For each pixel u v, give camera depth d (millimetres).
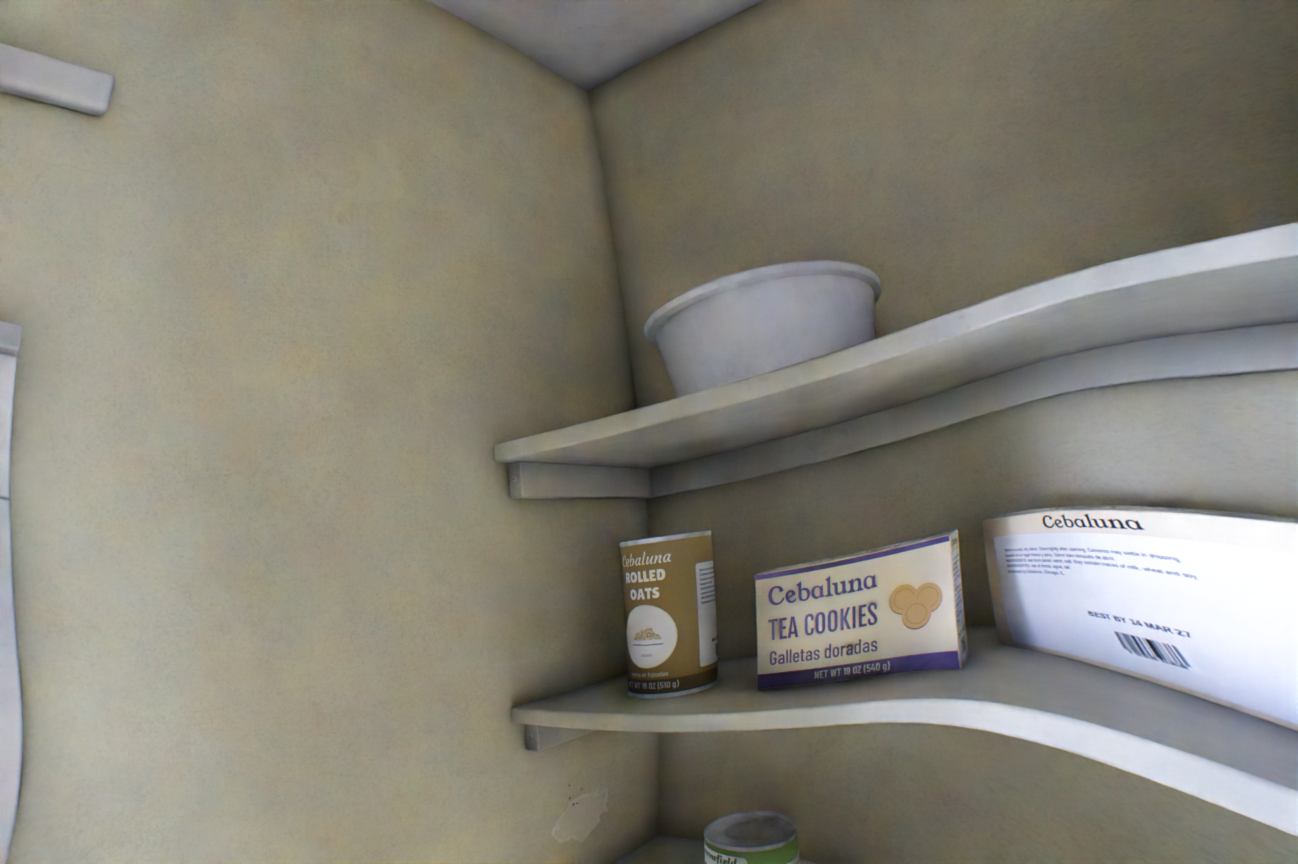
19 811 376
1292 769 338
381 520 686
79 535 482
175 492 552
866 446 745
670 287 1023
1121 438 540
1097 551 436
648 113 1097
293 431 647
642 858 746
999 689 401
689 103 1039
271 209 694
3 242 492
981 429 645
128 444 535
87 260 547
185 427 575
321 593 618
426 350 786
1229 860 496
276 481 621
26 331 493
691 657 674
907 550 525
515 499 817
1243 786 324
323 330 701
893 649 508
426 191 853
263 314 658
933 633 483
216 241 642
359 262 754
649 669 685
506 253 923
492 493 795
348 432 689
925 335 475
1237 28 551
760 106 943
